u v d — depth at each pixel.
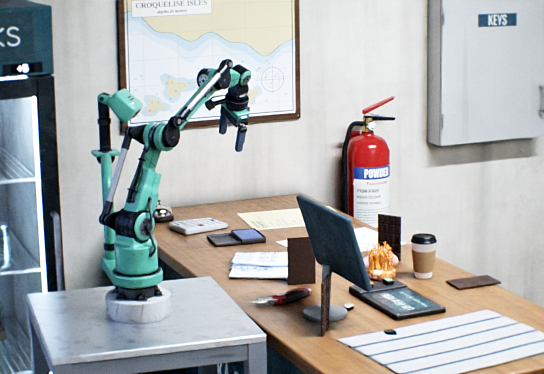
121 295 2.579
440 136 4.009
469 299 2.805
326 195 3.984
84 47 3.558
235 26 3.723
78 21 3.535
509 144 4.243
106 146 2.863
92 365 2.384
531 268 4.392
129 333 2.499
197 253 3.235
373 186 3.854
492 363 2.381
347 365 2.401
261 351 2.491
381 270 2.964
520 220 4.328
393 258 3.076
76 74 3.565
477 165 4.204
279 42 3.793
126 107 2.802
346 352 2.474
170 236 3.413
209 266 3.111
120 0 3.559
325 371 2.370
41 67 2.898
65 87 3.559
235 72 2.747
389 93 4.006
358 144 3.847
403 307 2.719
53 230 2.991
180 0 3.634
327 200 3.989
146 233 2.563
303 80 3.869
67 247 3.658
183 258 3.188
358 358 2.438
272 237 3.389
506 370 2.351
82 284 3.701
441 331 2.582
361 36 3.923
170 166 3.743
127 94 2.848
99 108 2.847
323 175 3.965
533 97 4.126
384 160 3.855
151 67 3.639
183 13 3.647
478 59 4.004
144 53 3.622
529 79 4.104
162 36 3.634
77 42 3.546
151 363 2.423
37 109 2.927
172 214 3.598
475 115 4.042
